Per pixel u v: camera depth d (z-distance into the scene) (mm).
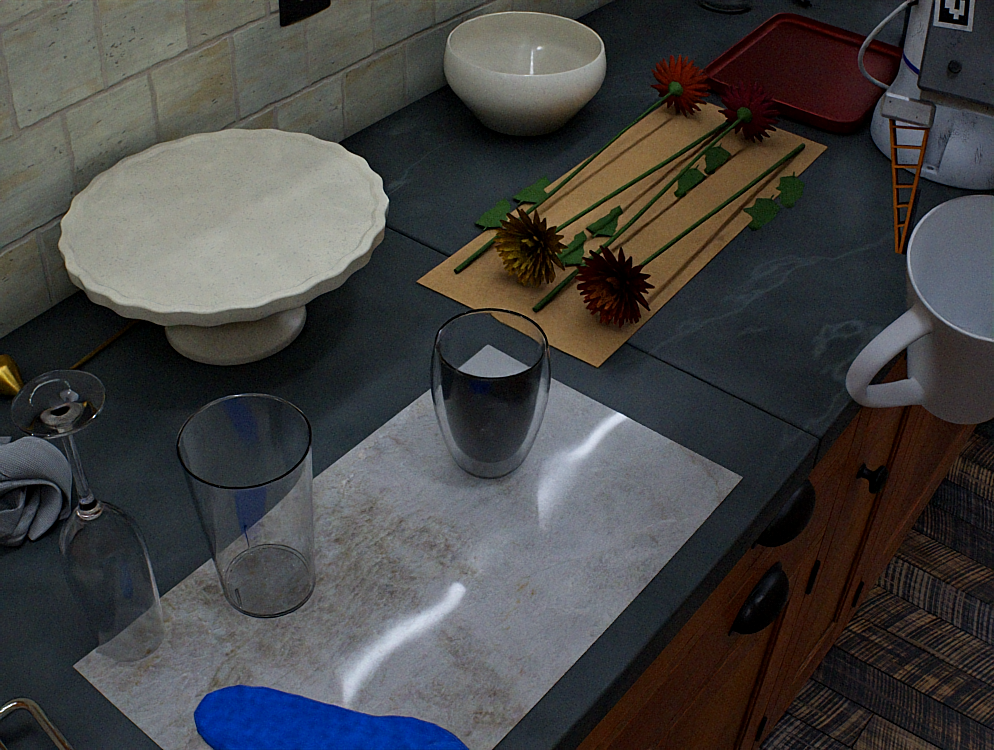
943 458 1977
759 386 1009
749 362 1034
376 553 851
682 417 976
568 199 1227
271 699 740
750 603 1103
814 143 1345
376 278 1112
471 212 1205
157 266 922
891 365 1083
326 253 941
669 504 898
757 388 1007
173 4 1031
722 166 1293
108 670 755
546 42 1397
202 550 845
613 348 1040
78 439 929
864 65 1516
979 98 506
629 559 854
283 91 1202
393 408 974
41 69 941
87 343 1025
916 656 1882
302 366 1011
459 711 747
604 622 809
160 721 726
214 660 768
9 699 728
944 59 509
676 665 998
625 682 793
